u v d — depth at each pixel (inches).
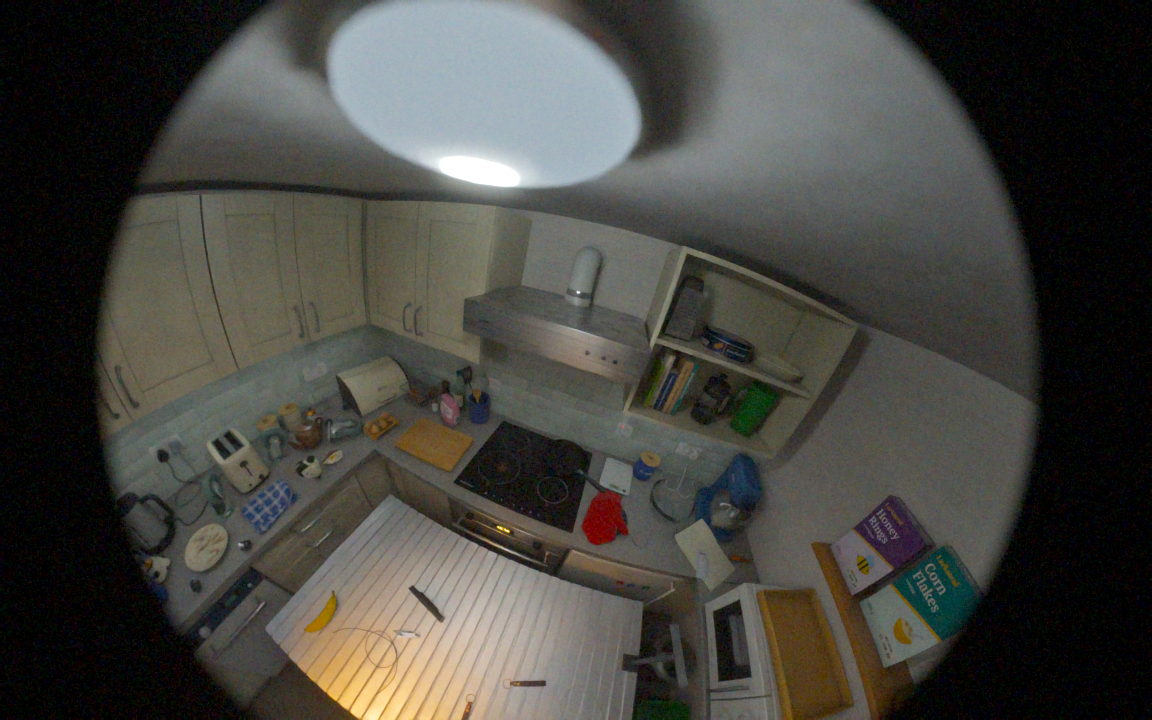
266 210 17.69
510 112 4.20
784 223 10.73
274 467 27.27
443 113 4.02
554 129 4.90
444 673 17.08
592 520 37.82
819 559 17.75
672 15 2.27
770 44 2.05
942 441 11.67
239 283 17.70
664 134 7.20
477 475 41.75
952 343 8.96
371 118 4.09
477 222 29.35
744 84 3.42
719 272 32.43
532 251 41.48
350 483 36.17
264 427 28.29
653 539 37.22
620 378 27.37
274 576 19.10
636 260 37.84
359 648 15.76
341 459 34.81
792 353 33.41
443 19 2.03
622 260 38.42
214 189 12.99
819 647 13.03
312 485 28.43
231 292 16.85
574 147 5.75
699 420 35.96
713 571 32.17
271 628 11.81
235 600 11.60
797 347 32.43
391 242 34.11
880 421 20.96
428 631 20.95
